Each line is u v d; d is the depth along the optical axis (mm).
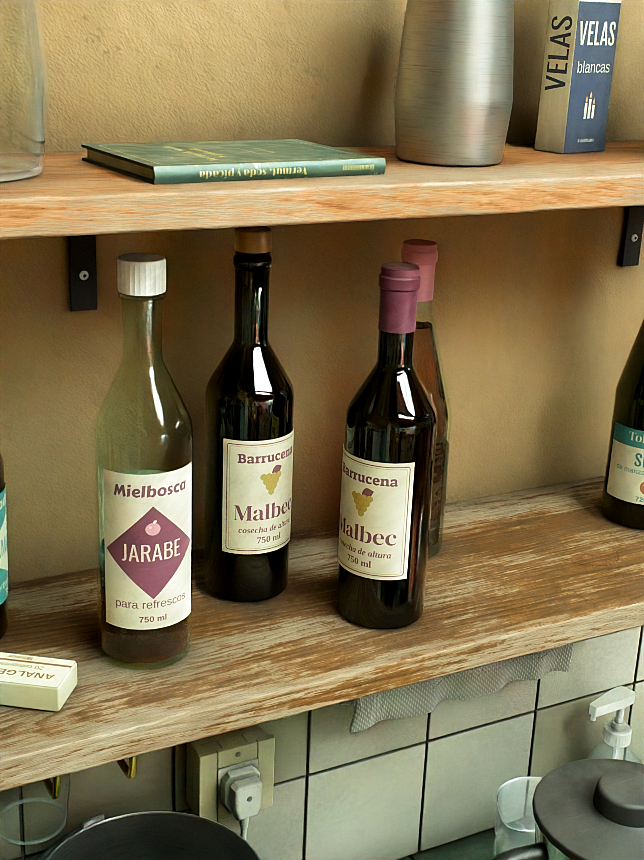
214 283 1075
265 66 1035
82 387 1047
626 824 893
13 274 988
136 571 906
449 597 1073
